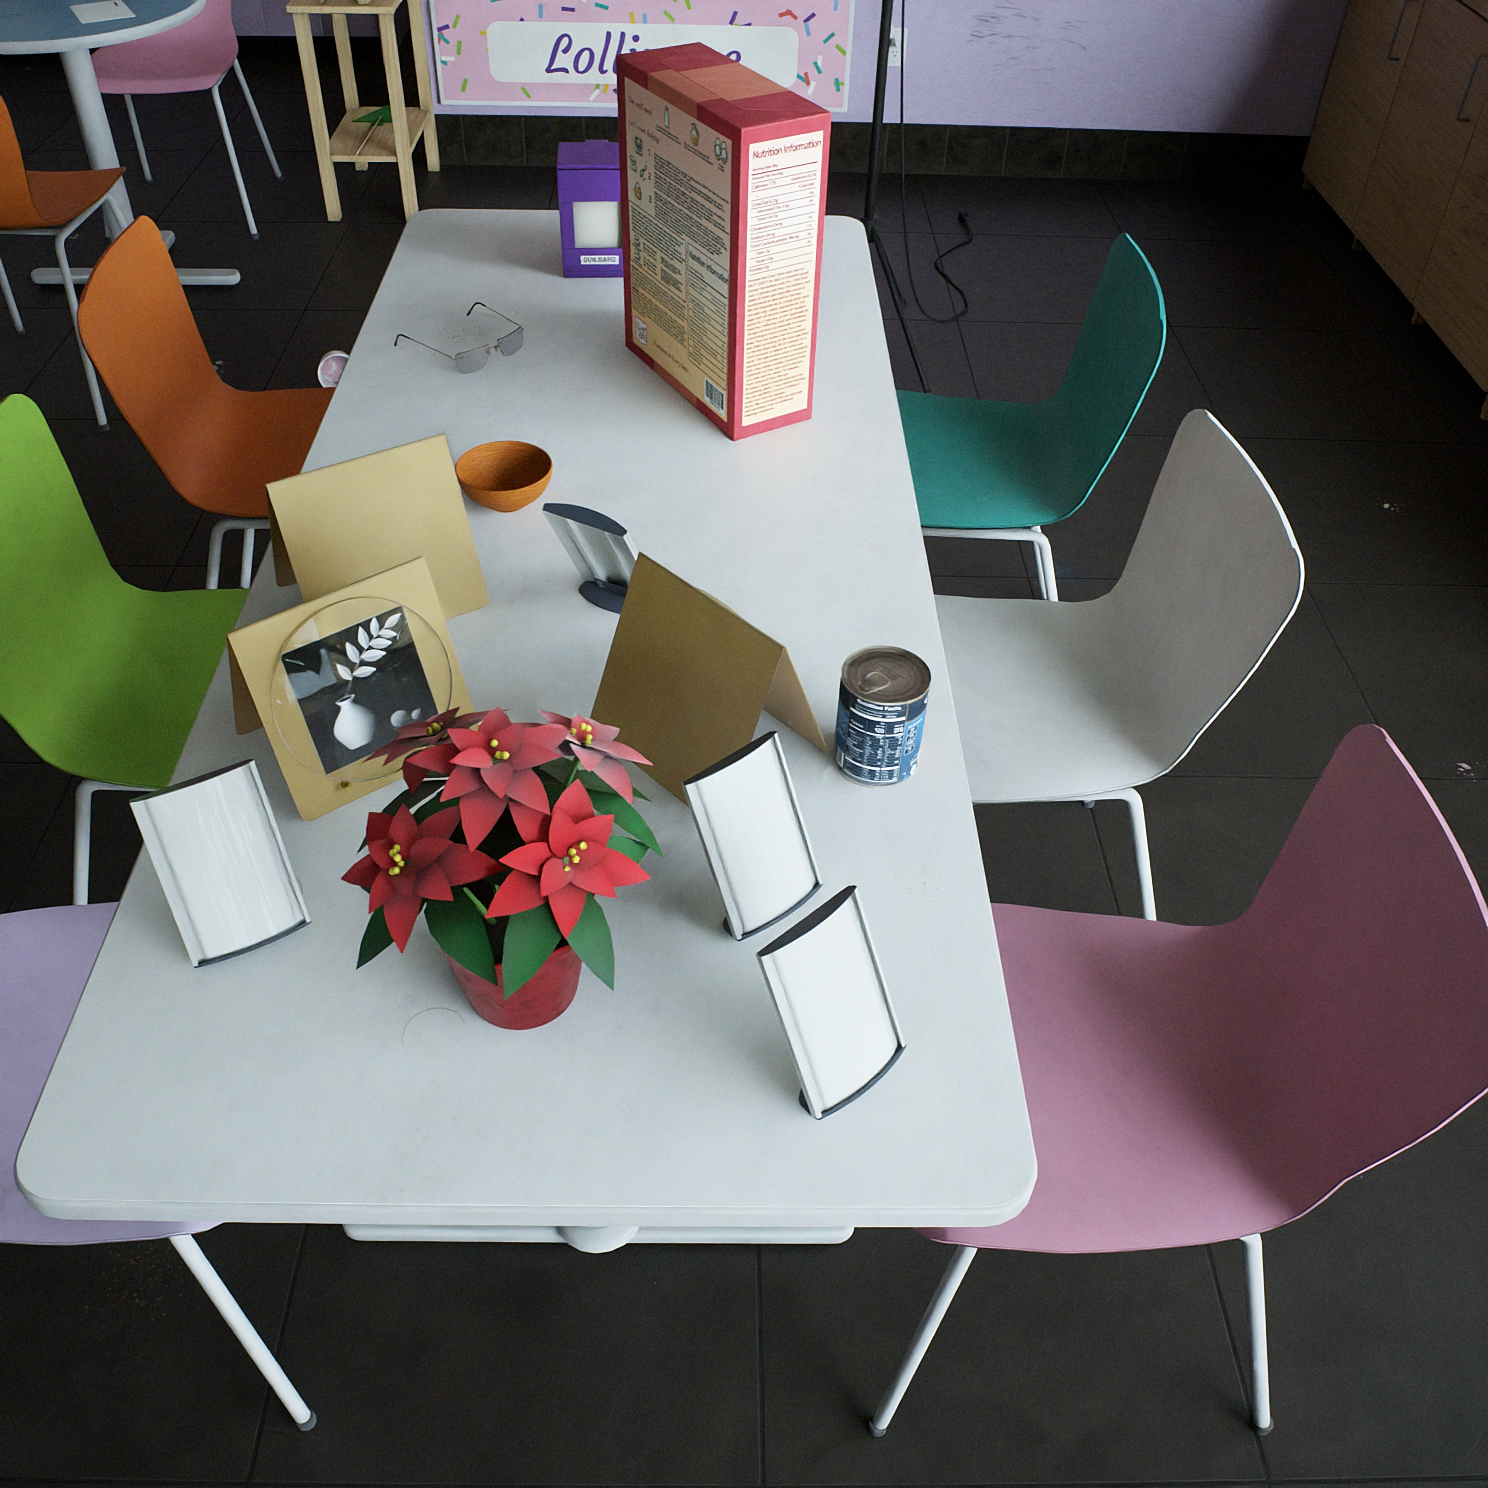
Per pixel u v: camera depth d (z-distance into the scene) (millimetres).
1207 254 4173
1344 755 1436
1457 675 2710
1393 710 2627
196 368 2384
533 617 1559
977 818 2388
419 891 974
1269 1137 1421
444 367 1983
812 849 1308
